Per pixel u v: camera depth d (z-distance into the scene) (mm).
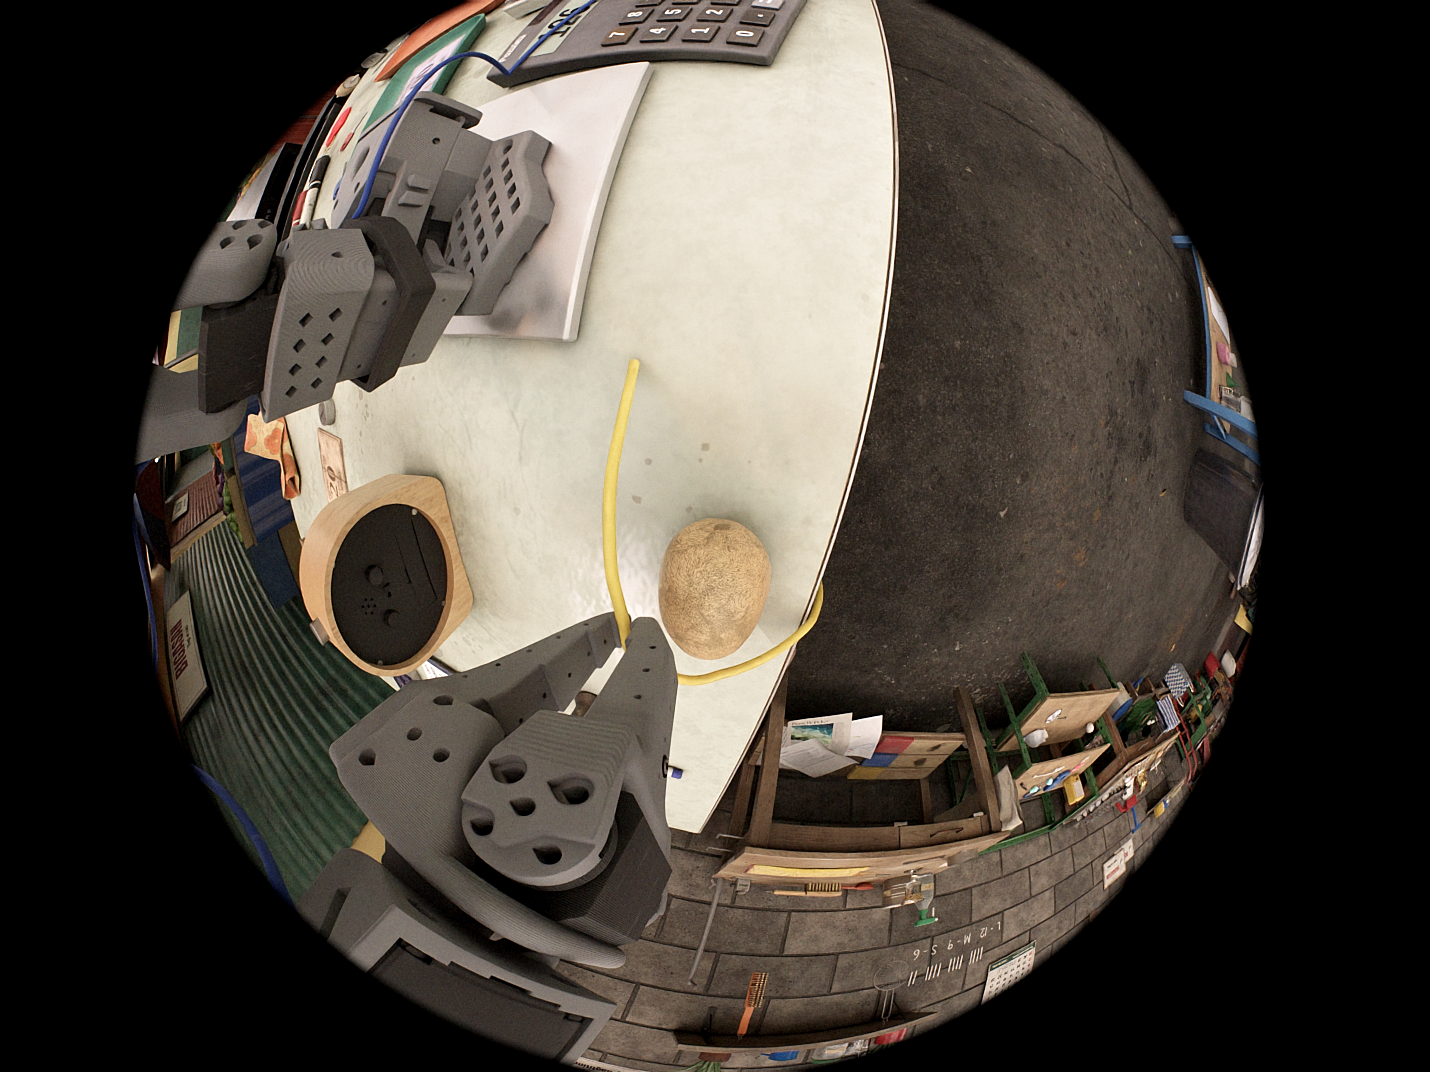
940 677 1104
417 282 69
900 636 1070
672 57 61
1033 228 456
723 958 491
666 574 123
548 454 159
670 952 507
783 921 626
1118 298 398
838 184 88
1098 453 648
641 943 530
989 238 537
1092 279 429
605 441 151
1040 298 553
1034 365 644
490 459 168
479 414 159
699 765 239
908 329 726
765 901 710
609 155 90
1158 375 408
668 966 451
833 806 1074
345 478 214
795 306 114
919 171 510
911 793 1080
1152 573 659
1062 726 777
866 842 609
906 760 1004
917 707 1185
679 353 130
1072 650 917
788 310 115
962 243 576
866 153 78
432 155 56
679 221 108
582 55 55
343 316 52
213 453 1131
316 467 229
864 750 1025
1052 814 670
